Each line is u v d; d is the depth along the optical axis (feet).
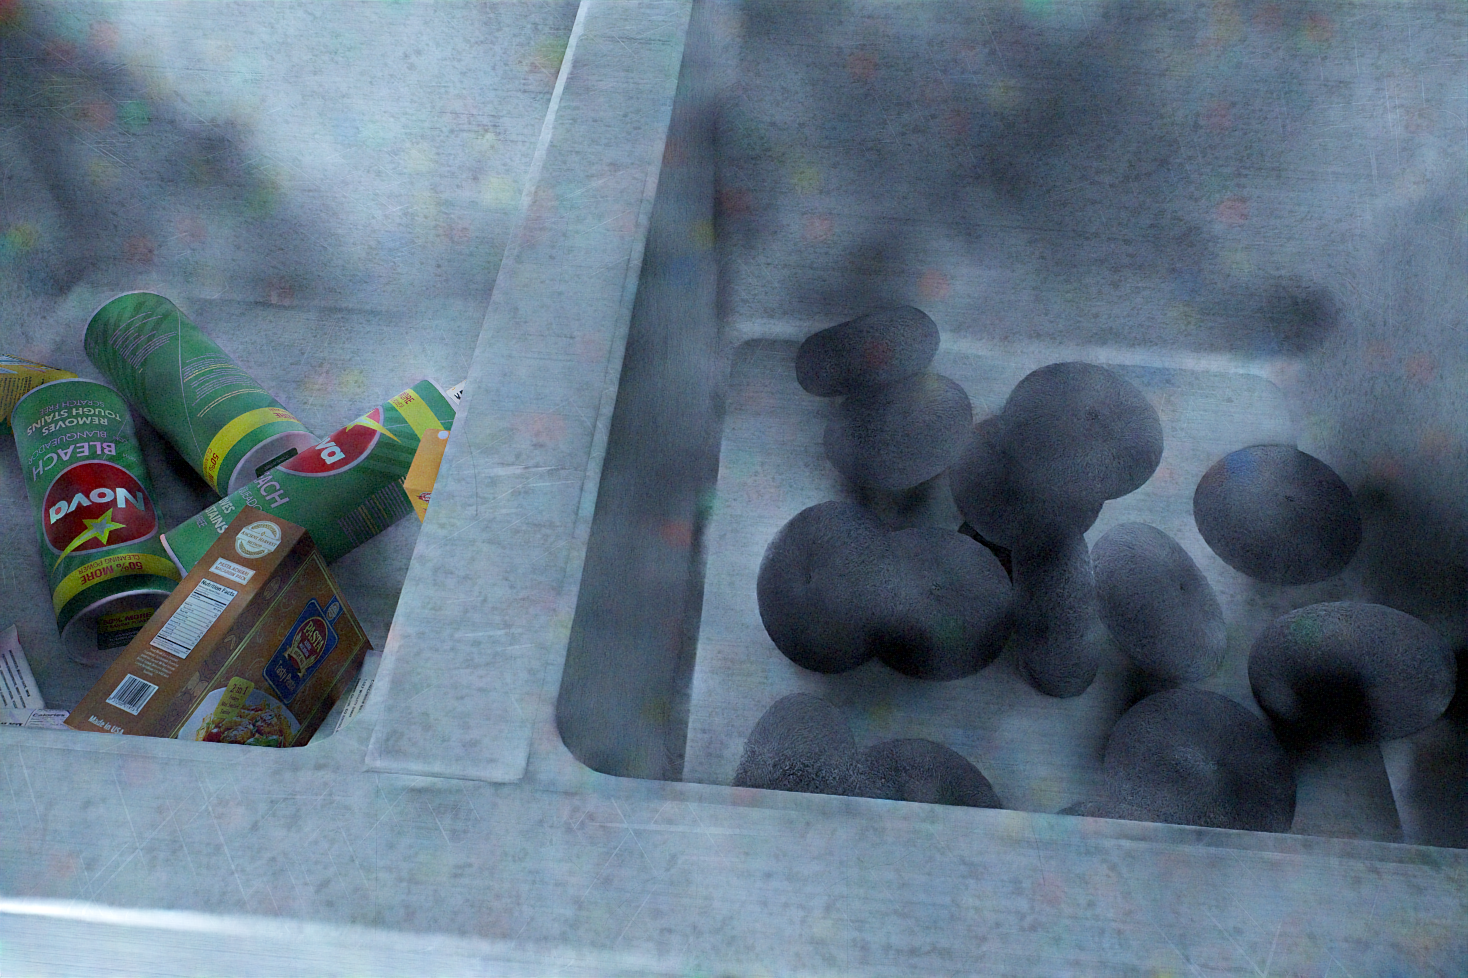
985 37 2.000
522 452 1.167
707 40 1.943
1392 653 1.814
